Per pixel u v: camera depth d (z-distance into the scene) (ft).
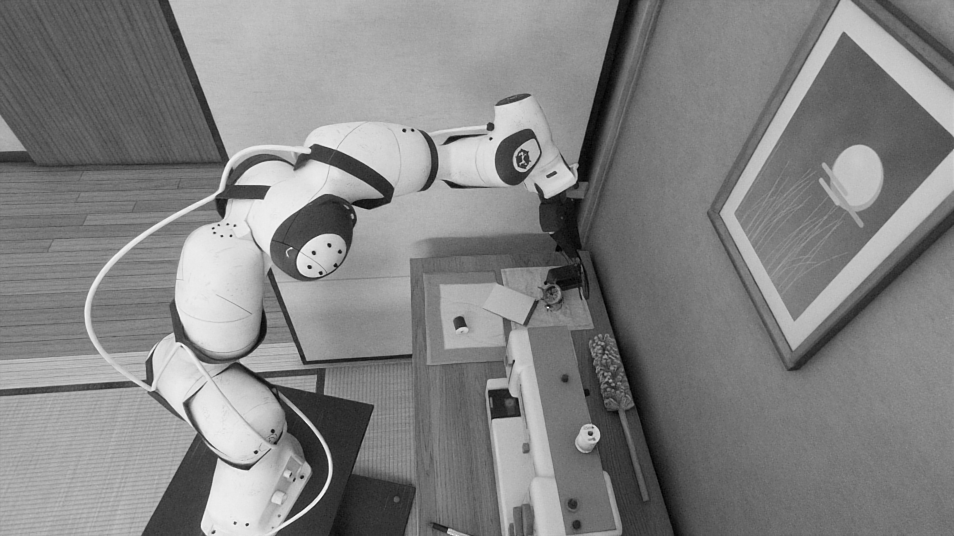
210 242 2.210
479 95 4.060
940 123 1.691
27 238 7.727
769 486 2.664
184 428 6.168
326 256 2.233
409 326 6.394
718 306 3.052
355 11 3.470
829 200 2.161
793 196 2.367
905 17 1.804
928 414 1.802
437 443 3.891
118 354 6.689
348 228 2.307
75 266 7.479
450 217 5.042
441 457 3.829
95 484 5.724
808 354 2.307
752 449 2.790
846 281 2.094
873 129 1.938
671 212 3.568
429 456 3.828
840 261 2.118
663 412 3.820
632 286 4.281
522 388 3.229
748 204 2.692
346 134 2.332
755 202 2.635
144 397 6.365
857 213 2.026
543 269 4.990
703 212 3.168
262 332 2.632
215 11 3.369
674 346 3.609
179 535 3.309
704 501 3.302
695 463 3.394
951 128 1.657
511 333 3.440
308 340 6.375
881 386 1.983
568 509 2.752
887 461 1.971
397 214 4.931
